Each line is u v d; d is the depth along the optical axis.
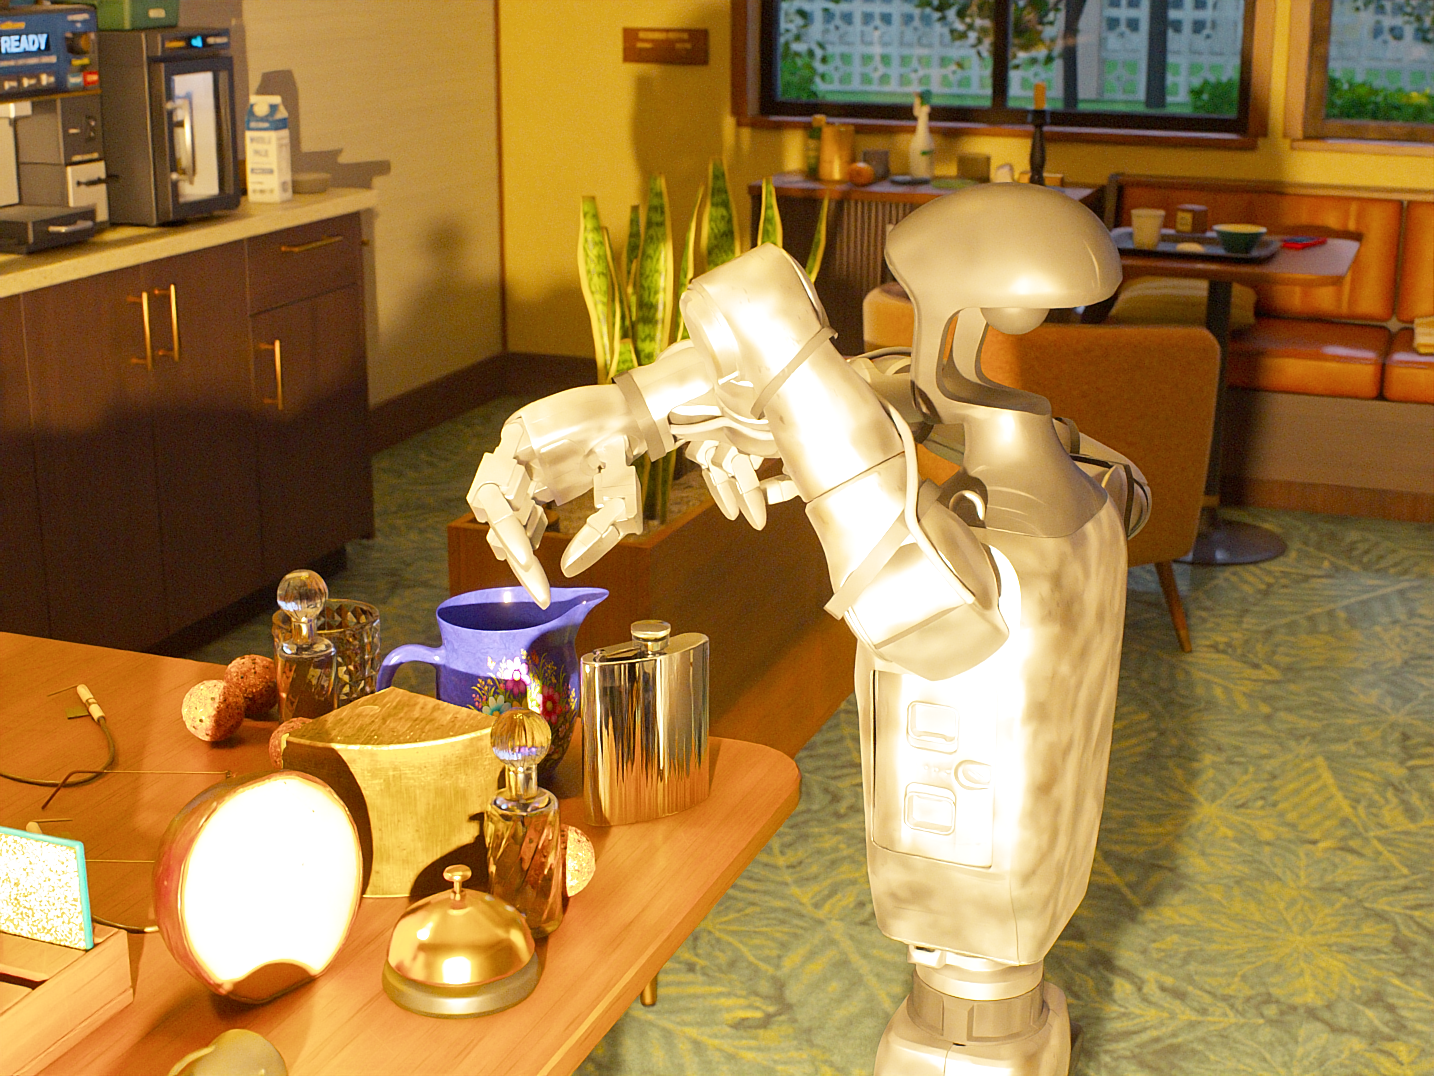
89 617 3.903
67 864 1.085
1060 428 1.566
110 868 1.294
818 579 3.399
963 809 1.252
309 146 5.563
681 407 1.313
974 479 1.258
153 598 4.092
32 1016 1.046
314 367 4.575
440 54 6.191
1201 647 4.408
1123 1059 2.783
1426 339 5.243
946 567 1.135
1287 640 4.451
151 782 1.427
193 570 4.214
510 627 1.466
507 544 1.266
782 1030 2.863
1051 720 1.227
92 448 3.859
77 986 1.080
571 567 1.294
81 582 3.869
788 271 1.168
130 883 1.274
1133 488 1.425
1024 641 1.202
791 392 1.155
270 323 4.389
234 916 1.113
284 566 4.543
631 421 1.313
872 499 1.148
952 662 1.193
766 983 2.993
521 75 6.524
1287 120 5.713
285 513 4.525
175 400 4.094
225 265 4.209
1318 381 5.286
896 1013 1.395
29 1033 1.044
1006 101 6.117
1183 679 4.218
